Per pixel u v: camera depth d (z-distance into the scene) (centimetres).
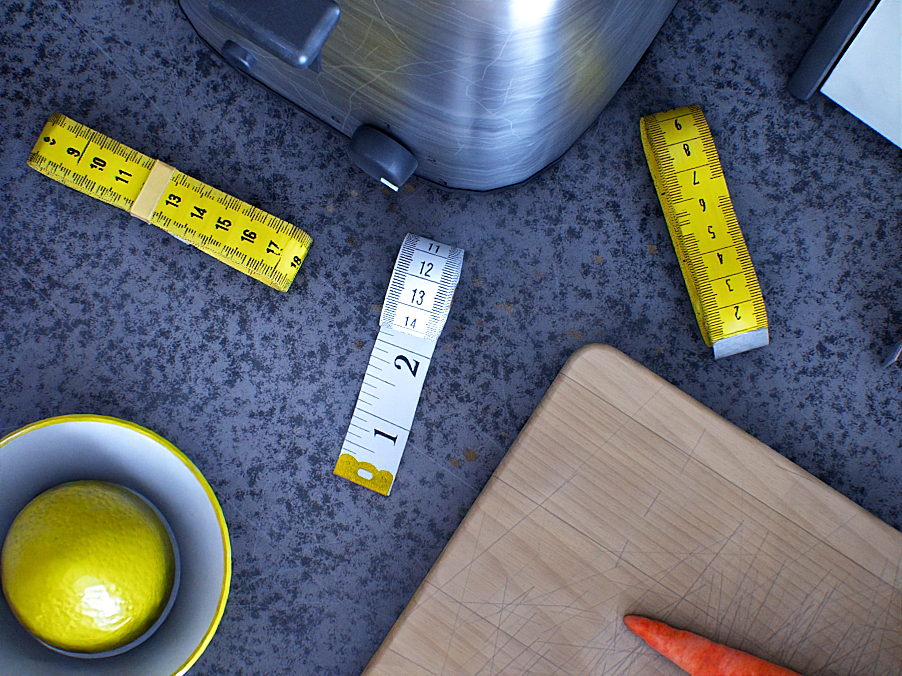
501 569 67.4
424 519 69.8
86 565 64.4
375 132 67.3
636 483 68.0
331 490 69.9
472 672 66.7
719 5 73.6
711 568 67.6
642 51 70.4
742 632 67.2
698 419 68.5
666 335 71.3
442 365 70.9
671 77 73.1
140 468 68.3
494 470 70.2
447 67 58.9
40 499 66.3
